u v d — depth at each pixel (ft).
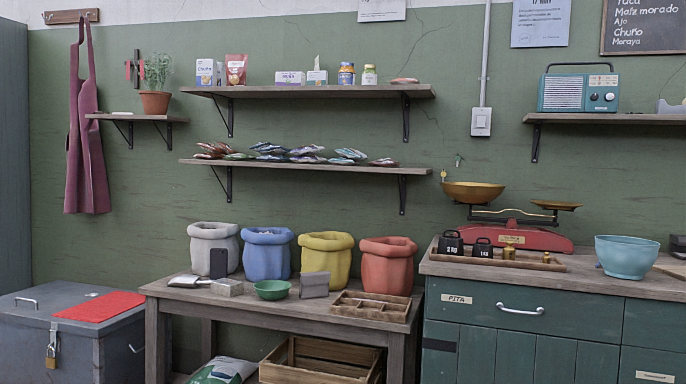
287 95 6.668
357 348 6.552
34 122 8.491
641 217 5.725
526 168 6.076
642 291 3.992
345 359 6.617
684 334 3.964
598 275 4.359
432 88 5.824
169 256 7.818
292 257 7.150
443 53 6.286
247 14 7.098
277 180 7.137
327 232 6.699
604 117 5.187
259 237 6.297
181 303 5.985
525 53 5.986
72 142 7.827
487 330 4.445
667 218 5.644
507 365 4.412
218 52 7.287
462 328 4.513
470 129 6.249
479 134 6.108
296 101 6.958
